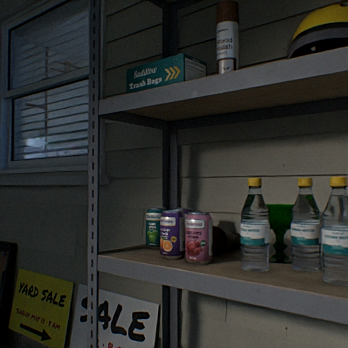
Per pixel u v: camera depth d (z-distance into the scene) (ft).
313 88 2.824
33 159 6.477
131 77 3.442
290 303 2.189
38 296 5.813
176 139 4.210
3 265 6.462
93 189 3.315
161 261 2.992
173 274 2.737
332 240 2.290
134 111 3.696
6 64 6.972
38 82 6.276
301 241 2.638
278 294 2.236
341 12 2.223
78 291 5.272
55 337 5.363
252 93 2.976
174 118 4.083
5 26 7.039
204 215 2.881
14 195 6.575
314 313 2.102
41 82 6.219
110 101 3.222
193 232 2.859
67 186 5.623
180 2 4.223
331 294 2.083
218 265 2.841
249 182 2.716
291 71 2.227
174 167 4.216
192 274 2.631
